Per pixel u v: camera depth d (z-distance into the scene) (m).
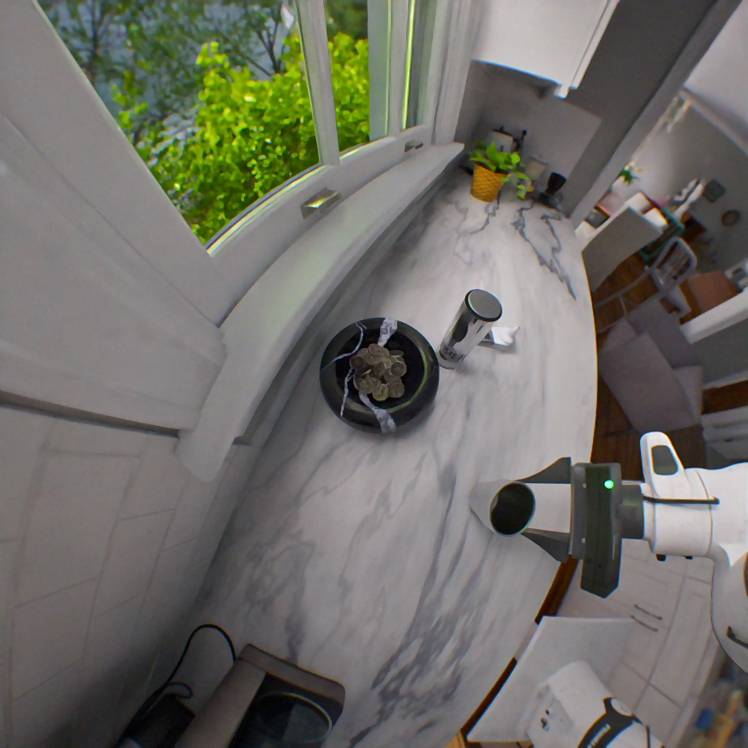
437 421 0.360
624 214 0.881
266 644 0.212
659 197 1.472
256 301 0.214
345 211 0.272
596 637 0.166
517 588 0.251
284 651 0.210
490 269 0.485
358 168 0.268
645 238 0.907
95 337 0.067
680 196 1.125
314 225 0.260
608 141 0.418
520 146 0.623
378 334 0.353
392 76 0.183
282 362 0.296
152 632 0.127
